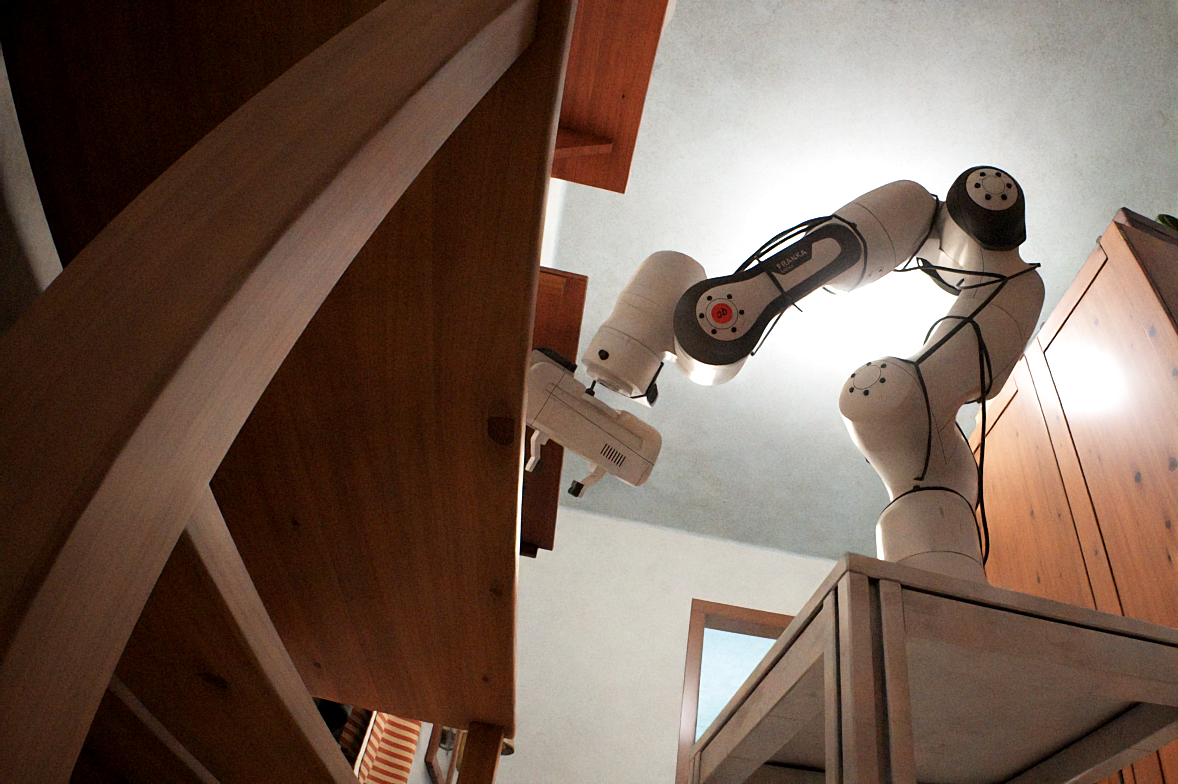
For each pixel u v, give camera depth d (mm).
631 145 1577
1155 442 1556
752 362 2947
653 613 3437
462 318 384
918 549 747
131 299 103
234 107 281
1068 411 1927
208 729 198
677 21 1951
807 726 685
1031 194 2367
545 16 267
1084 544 1735
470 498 500
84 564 83
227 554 136
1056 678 530
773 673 583
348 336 390
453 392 425
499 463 473
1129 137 2185
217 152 133
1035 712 668
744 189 2380
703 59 2042
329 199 142
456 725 818
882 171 2325
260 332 127
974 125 2191
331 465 474
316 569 575
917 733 700
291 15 253
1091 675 528
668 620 3439
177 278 109
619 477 920
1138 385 1650
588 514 3658
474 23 206
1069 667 517
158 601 136
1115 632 556
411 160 184
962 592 515
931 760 757
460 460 471
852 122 2198
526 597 3275
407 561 561
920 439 829
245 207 125
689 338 821
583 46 1398
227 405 120
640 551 3624
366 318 381
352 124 153
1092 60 2002
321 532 534
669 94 2125
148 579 101
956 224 932
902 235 952
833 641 481
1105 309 1833
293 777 227
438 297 373
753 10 1931
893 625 475
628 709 3108
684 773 3002
